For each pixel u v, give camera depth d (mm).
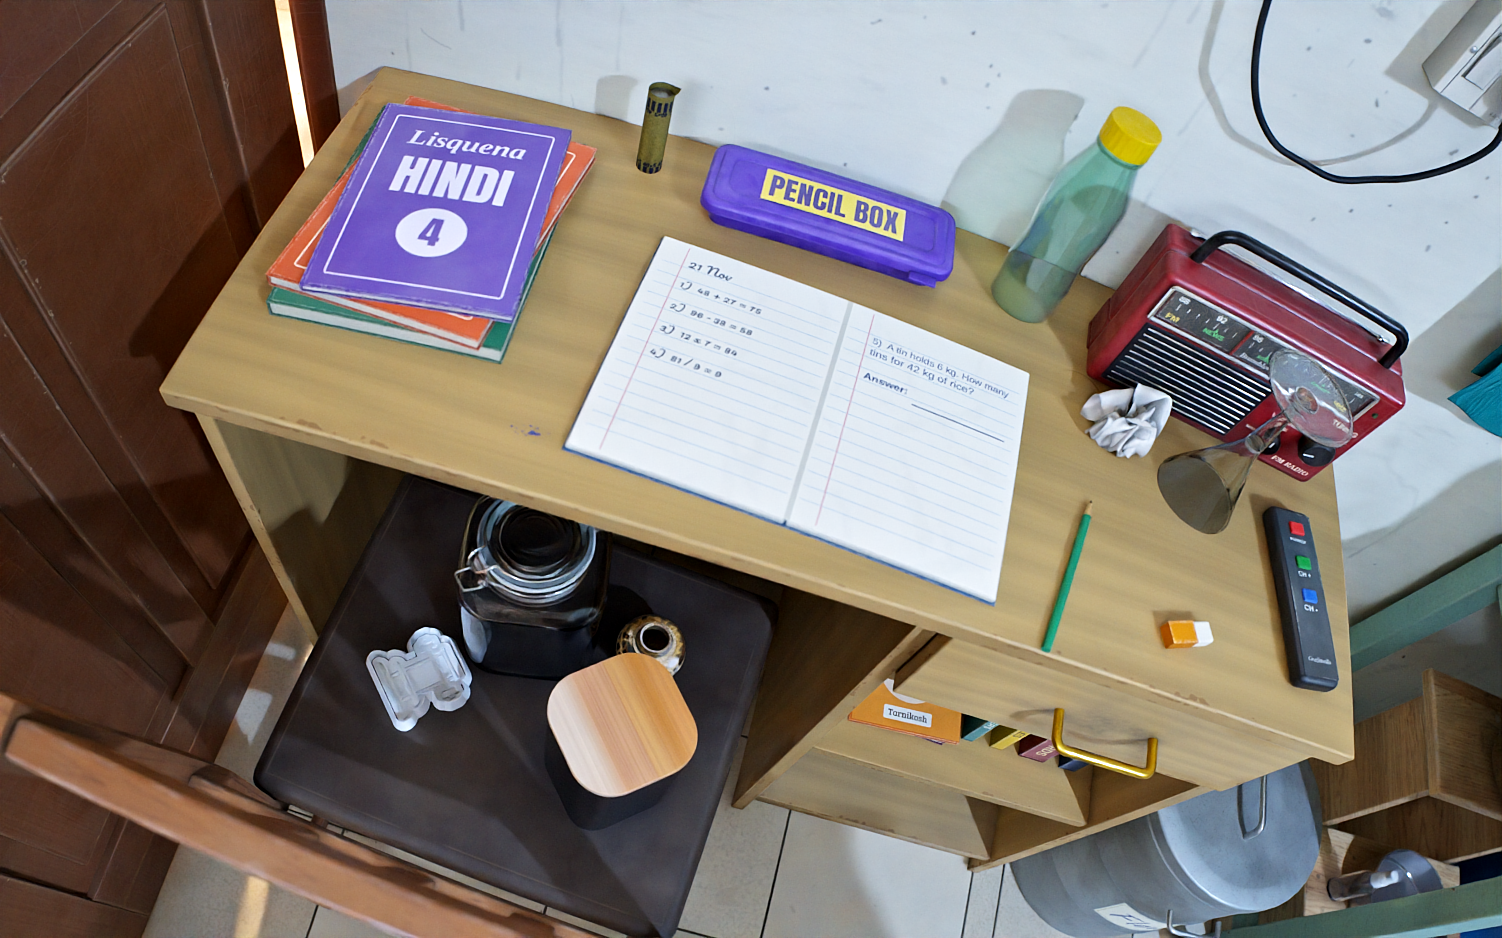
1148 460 762
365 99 778
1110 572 711
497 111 794
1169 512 745
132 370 776
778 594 1503
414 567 940
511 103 801
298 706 869
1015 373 762
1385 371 665
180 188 736
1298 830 1064
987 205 801
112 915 1044
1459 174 598
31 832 830
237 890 1207
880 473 699
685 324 722
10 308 592
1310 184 665
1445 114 560
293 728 861
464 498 977
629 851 872
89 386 721
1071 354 792
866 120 754
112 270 691
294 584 1001
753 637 971
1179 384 741
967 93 702
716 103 776
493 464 656
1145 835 1075
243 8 692
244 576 1169
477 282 671
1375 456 916
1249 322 656
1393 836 1376
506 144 731
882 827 1306
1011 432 737
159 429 859
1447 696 1052
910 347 752
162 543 951
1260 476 783
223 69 708
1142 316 696
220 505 1050
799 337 735
